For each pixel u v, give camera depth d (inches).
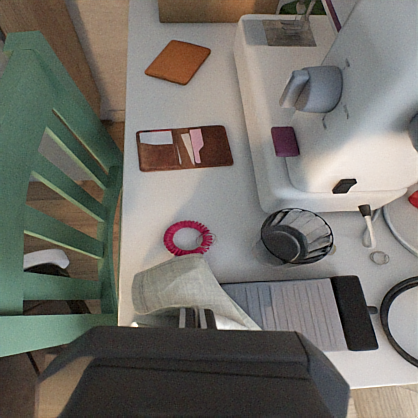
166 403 4.10
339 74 9.09
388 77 7.41
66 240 17.00
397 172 11.92
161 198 16.98
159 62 21.18
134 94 20.03
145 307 12.25
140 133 18.49
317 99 9.26
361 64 8.19
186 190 17.28
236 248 16.02
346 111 9.08
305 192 14.05
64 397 5.09
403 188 14.45
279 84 16.68
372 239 15.01
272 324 13.29
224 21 23.42
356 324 13.51
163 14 22.45
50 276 15.08
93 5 34.26
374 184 13.00
